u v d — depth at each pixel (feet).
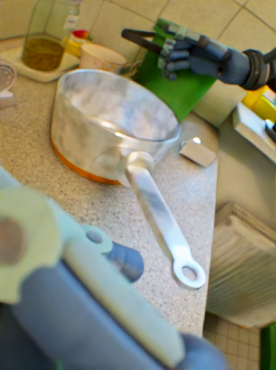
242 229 2.402
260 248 2.564
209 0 1.175
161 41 0.944
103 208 0.839
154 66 1.053
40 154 0.805
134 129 1.157
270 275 2.906
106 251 0.200
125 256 0.218
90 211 0.800
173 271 0.422
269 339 4.475
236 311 3.889
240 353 4.403
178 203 1.086
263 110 2.016
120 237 0.812
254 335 4.879
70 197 0.784
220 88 1.697
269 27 1.238
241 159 2.180
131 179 0.612
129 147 0.741
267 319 3.949
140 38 0.900
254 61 0.831
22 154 0.758
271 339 4.458
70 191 0.797
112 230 0.809
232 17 1.244
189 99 1.165
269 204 2.502
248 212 2.655
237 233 2.487
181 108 1.217
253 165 2.197
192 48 0.842
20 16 1.068
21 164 0.735
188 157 1.373
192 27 1.362
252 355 4.532
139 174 0.633
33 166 0.761
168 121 1.018
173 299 0.790
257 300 3.456
